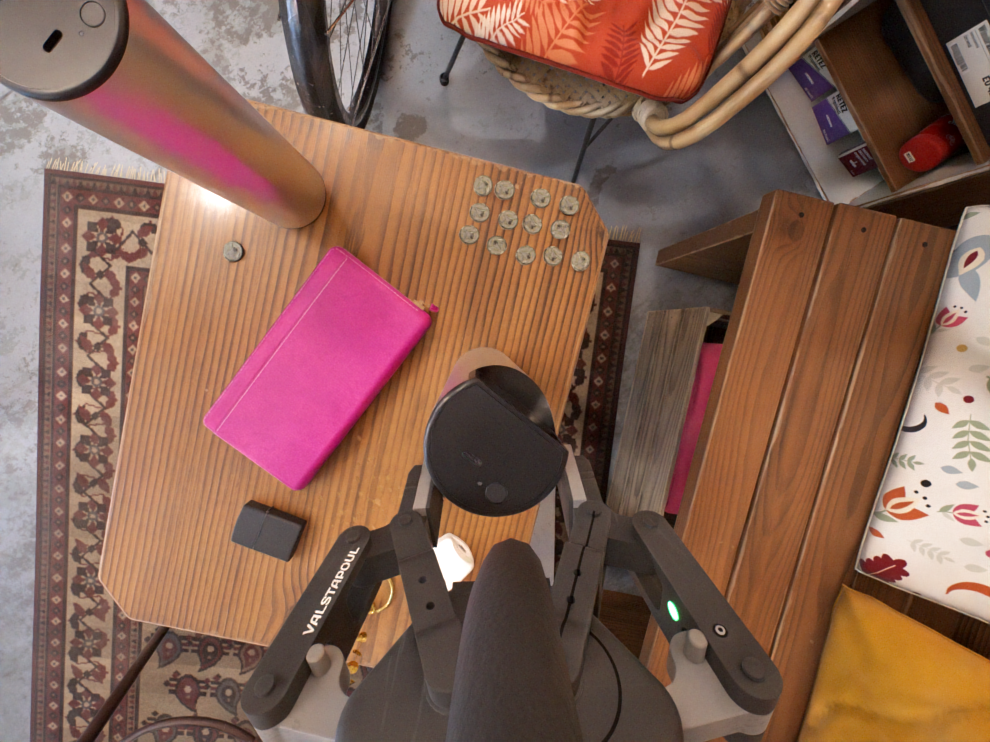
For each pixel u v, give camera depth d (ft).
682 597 0.391
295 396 1.140
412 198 1.184
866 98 2.804
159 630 3.502
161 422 1.221
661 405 2.958
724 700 0.336
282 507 1.253
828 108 3.140
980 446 1.797
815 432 2.131
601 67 1.905
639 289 3.451
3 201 3.262
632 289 3.433
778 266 2.052
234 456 1.236
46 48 0.496
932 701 1.764
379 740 0.314
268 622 1.284
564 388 1.243
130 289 3.330
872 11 2.756
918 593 1.989
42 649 3.573
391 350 1.139
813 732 2.133
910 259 2.066
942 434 1.901
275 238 1.184
